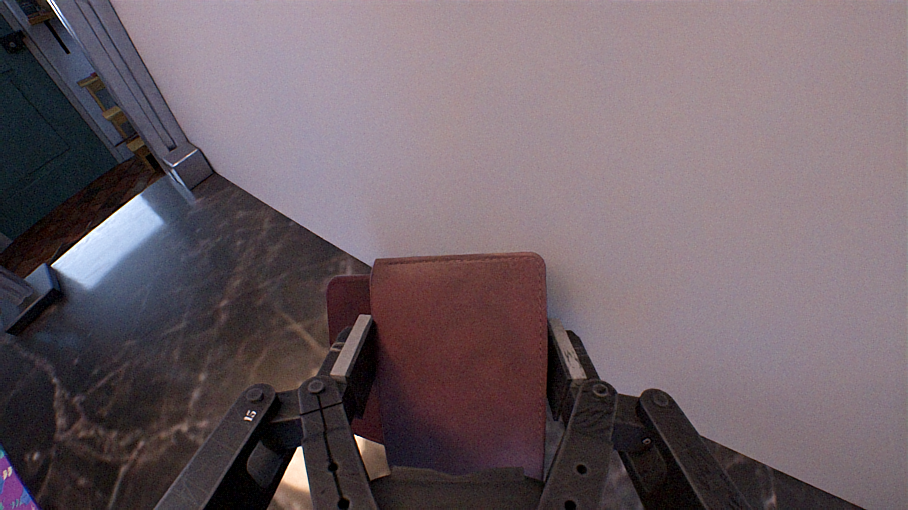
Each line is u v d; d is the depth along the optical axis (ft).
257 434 0.211
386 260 0.372
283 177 0.638
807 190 0.170
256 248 0.741
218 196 0.855
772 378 0.317
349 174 0.490
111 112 3.725
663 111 0.202
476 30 0.227
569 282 0.410
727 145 0.189
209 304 0.629
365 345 0.341
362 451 0.493
